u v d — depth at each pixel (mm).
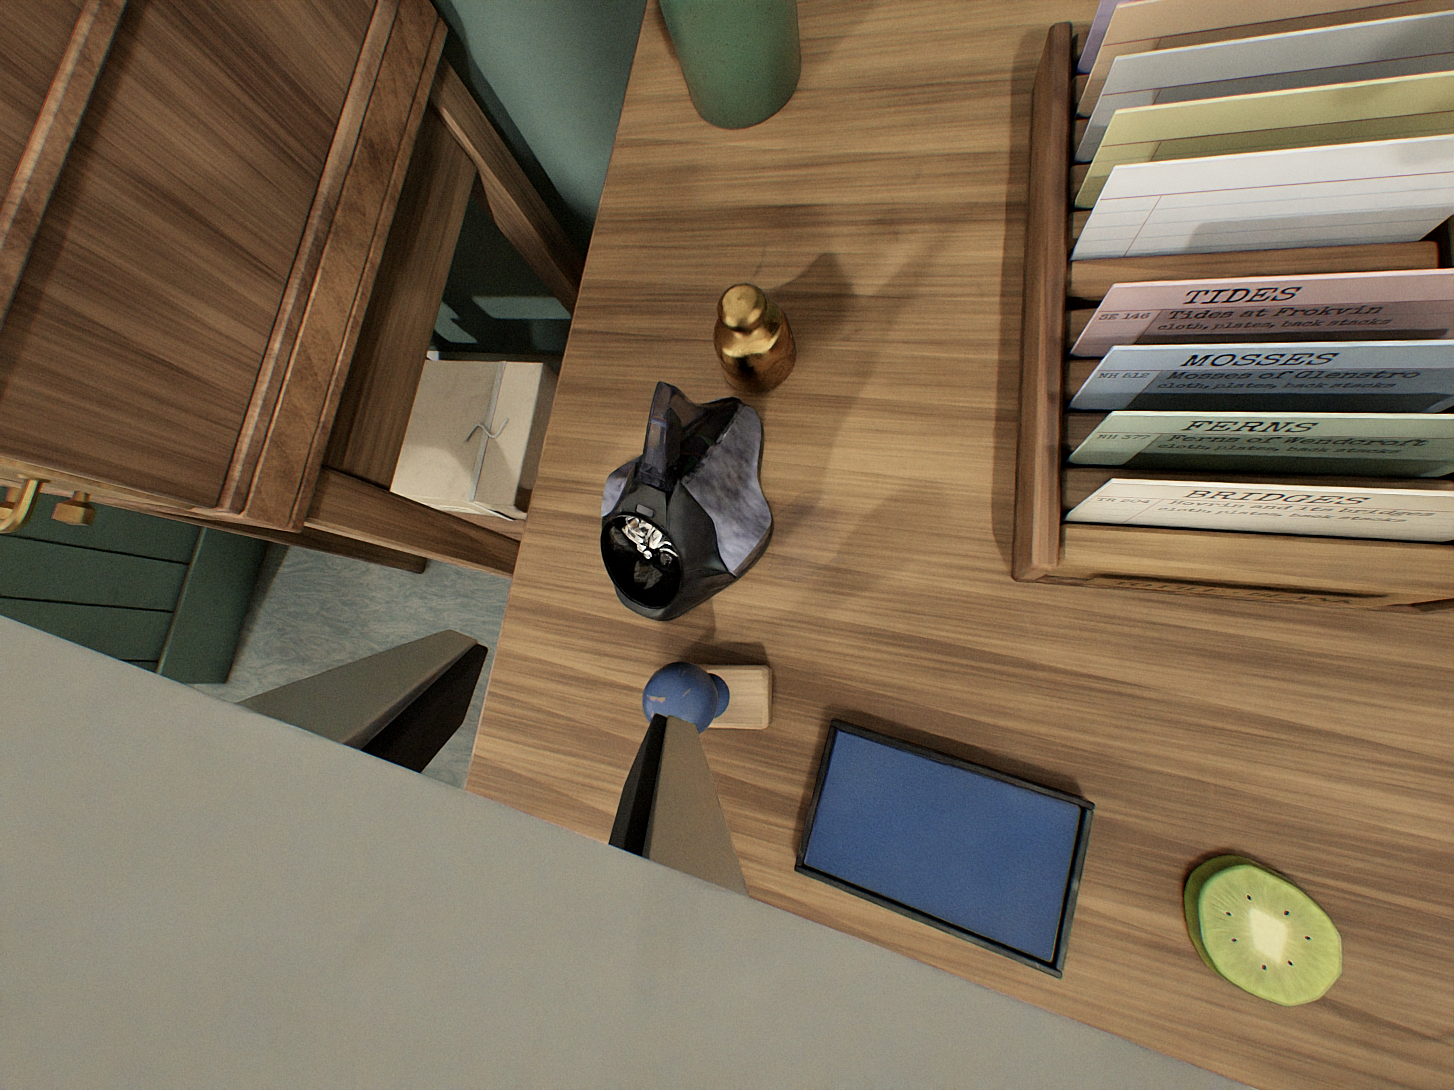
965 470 299
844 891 276
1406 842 228
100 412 319
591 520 349
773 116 372
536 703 336
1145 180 229
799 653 302
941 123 341
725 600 318
